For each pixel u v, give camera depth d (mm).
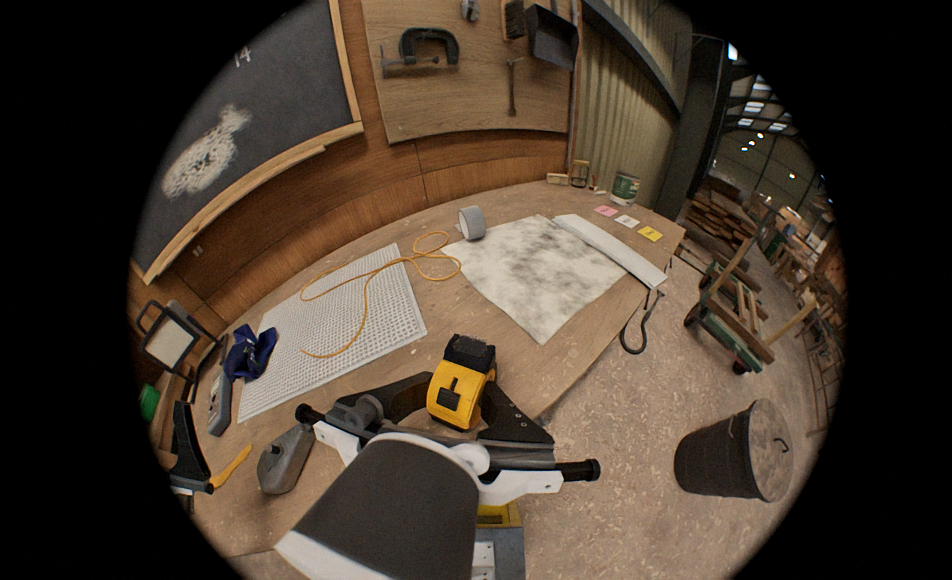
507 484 65
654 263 344
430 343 253
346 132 289
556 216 450
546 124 576
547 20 211
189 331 146
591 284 306
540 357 230
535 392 203
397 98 299
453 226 476
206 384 180
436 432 180
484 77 351
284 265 394
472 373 148
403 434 63
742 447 265
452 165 543
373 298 316
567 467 75
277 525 74
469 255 377
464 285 322
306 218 374
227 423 137
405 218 558
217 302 263
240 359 182
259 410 171
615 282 307
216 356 239
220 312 280
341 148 322
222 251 229
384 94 275
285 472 111
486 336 256
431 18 151
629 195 540
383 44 168
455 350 160
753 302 702
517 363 228
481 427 183
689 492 459
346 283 356
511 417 109
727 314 736
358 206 456
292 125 197
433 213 557
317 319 294
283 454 122
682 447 616
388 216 536
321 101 201
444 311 288
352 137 320
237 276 292
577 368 216
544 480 67
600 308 272
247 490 87
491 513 547
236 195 176
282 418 173
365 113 294
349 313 297
